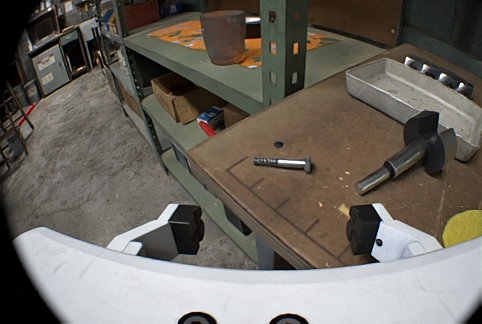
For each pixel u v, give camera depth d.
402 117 0.210
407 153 0.152
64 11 2.470
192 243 0.091
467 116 0.223
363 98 0.242
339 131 0.210
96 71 2.971
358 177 0.169
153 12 0.959
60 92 2.567
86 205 1.133
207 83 0.416
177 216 0.092
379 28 0.523
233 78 0.390
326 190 0.161
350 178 0.168
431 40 0.442
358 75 0.265
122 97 1.757
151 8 0.938
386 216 0.086
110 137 1.632
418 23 0.444
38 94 2.452
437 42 0.432
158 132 1.417
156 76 1.112
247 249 0.851
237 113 0.672
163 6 1.060
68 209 1.094
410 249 0.063
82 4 2.669
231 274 0.052
